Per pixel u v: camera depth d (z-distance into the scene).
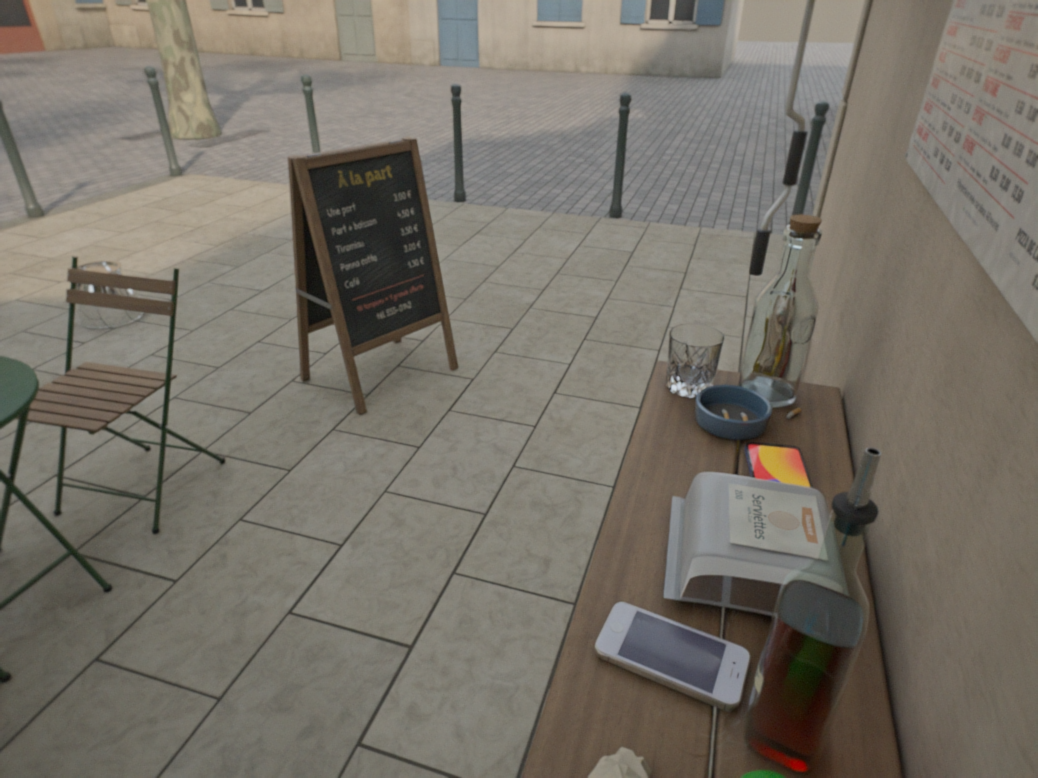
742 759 0.581
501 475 2.673
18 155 5.242
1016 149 0.566
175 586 2.172
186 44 7.947
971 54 0.743
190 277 4.428
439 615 2.078
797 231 0.959
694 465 0.934
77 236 5.085
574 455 2.796
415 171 3.025
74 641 1.994
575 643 0.679
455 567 2.251
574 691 0.633
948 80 0.814
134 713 1.801
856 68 1.728
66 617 2.068
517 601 2.128
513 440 2.881
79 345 3.592
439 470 2.697
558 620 2.067
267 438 2.877
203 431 2.918
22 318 3.861
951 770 0.502
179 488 2.589
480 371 3.402
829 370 1.299
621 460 2.771
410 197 3.034
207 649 1.969
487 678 1.892
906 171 0.968
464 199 6.067
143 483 2.614
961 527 0.554
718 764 0.578
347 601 2.124
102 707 1.816
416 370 3.400
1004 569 0.471
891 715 0.621
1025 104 0.566
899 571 0.687
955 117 0.756
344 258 2.846
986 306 0.584
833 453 0.962
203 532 2.385
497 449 2.824
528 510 2.497
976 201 0.637
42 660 1.940
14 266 4.540
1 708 1.817
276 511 2.481
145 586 2.172
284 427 2.949
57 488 2.441
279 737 1.744
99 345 3.592
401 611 2.091
